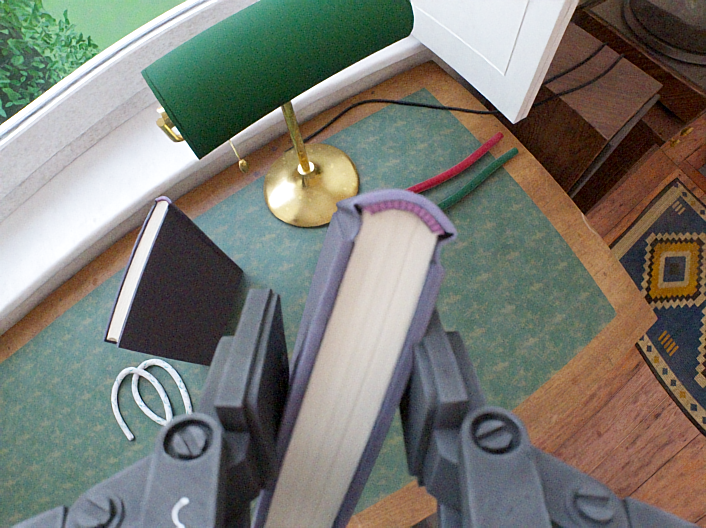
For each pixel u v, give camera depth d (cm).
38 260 56.0
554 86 56.4
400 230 7.7
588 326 50.2
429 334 7.7
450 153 61.6
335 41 29.5
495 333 51.7
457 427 6.6
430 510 44.9
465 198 58.7
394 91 67.2
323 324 7.6
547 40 36.8
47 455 51.5
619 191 134.5
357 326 8.0
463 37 50.0
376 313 7.9
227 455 6.1
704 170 133.3
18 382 56.4
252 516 46.7
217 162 65.5
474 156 59.5
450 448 6.2
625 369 112.7
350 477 8.7
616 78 56.3
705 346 110.0
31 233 58.2
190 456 5.6
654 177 134.8
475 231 56.8
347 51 30.8
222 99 28.0
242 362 7.2
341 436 8.4
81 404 54.1
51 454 51.5
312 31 28.4
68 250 55.8
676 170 134.7
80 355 56.9
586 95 55.4
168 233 37.1
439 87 66.7
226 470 5.8
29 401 55.0
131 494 5.3
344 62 31.9
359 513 45.8
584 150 58.6
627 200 132.9
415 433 7.4
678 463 99.9
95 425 52.7
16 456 51.9
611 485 100.6
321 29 28.5
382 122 64.9
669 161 136.5
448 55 56.2
